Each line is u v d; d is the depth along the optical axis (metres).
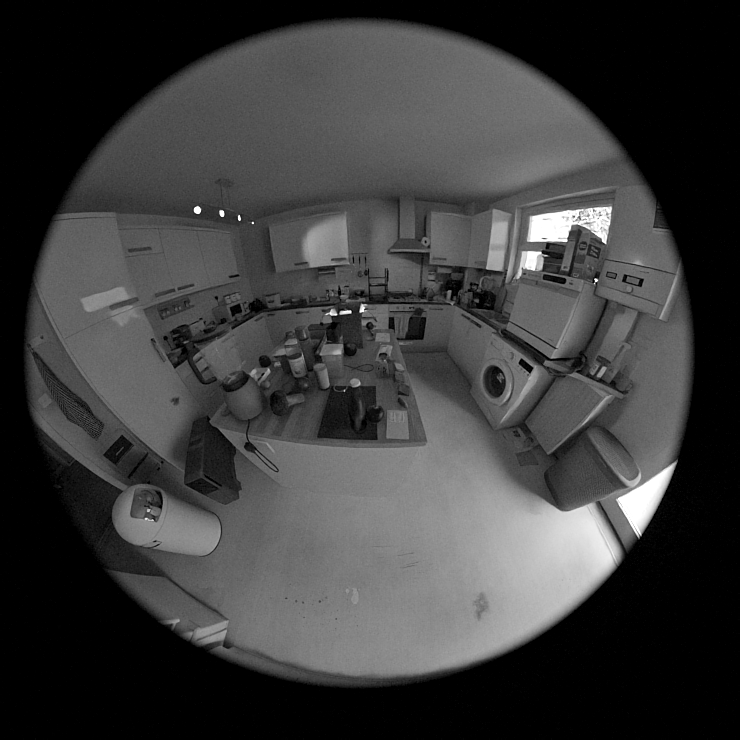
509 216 1.265
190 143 0.345
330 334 0.852
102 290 0.388
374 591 0.435
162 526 0.305
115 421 0.614
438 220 1.798
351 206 2.014
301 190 1.461
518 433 1.177
